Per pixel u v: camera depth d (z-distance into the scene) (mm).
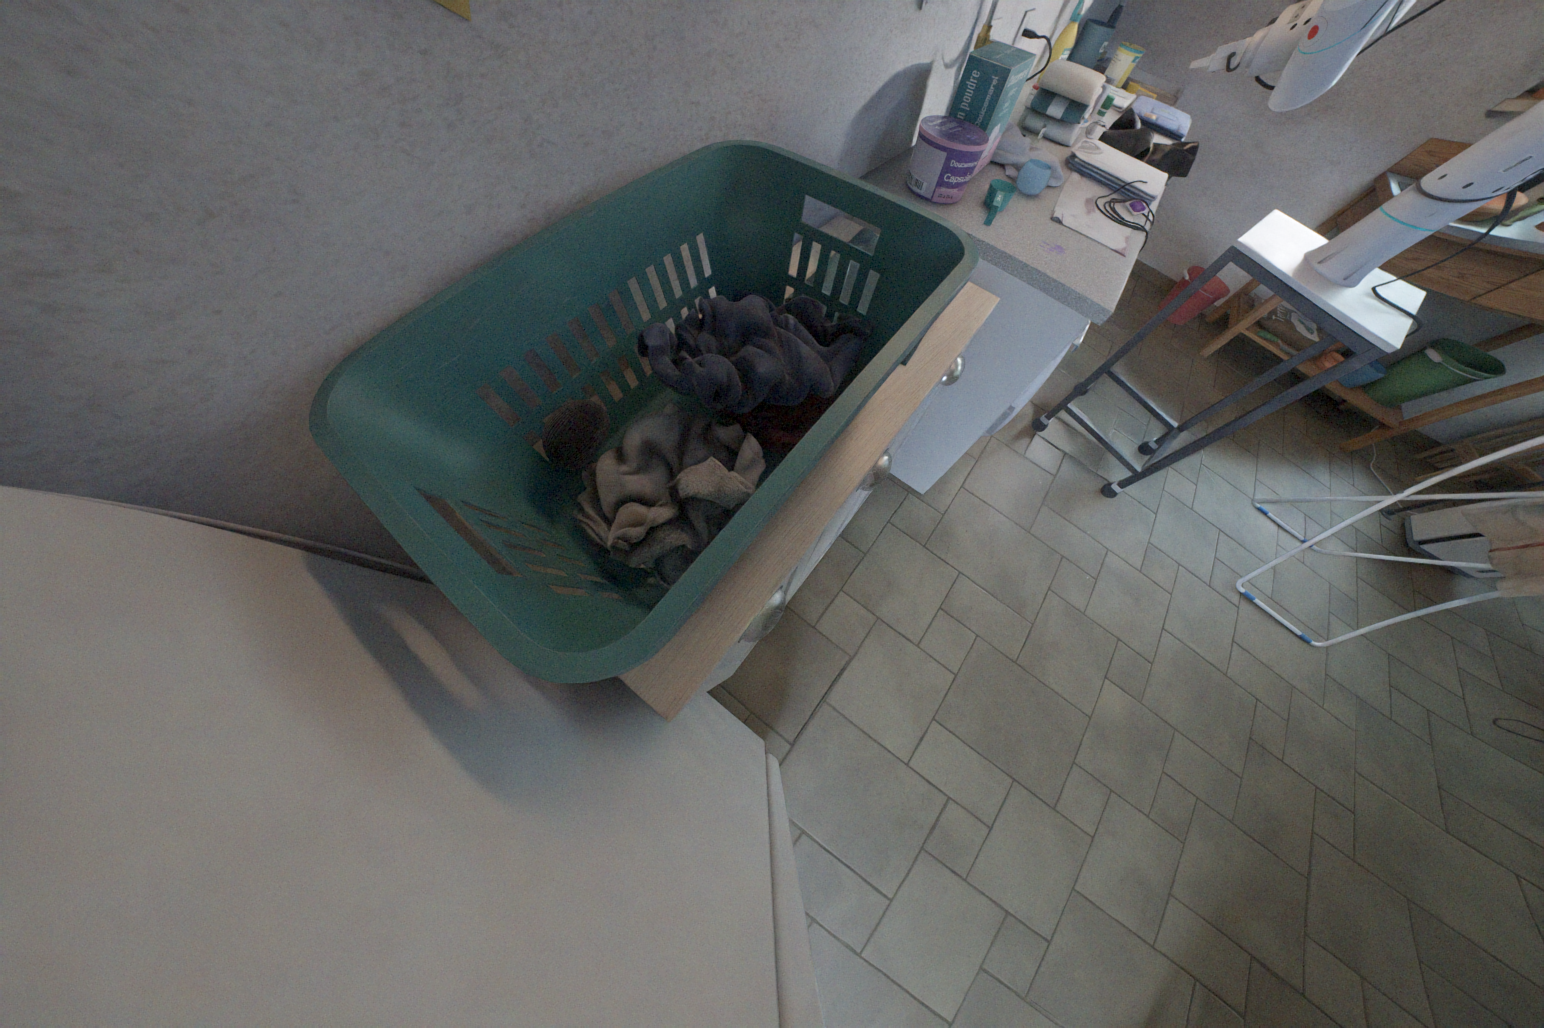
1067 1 987
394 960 120
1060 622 1325
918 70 660
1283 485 1674
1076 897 998
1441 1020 928
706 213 431
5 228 157
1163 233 2028
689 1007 188
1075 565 1418
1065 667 1264
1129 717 1209
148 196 171
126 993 86
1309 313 773
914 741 1149
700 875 314
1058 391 1766
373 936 122
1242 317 1772
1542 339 1471
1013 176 805
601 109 322
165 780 115
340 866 133
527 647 186
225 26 163
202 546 201
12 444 183
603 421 413
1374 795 1139
